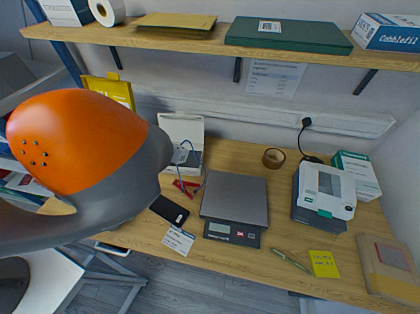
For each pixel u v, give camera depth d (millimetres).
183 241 595
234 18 561
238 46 425
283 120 768
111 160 167
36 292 550
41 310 522
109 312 1136
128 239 598
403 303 460
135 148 186
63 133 144
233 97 769
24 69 631
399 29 376
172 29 456
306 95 708
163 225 629
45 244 155
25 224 152
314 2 494
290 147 950
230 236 584
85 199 174
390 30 380
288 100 741
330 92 678
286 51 406
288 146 947
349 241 598
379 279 488
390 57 386
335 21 516
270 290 1216
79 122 149
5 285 521
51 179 161
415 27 368
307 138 877
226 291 1211
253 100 754
